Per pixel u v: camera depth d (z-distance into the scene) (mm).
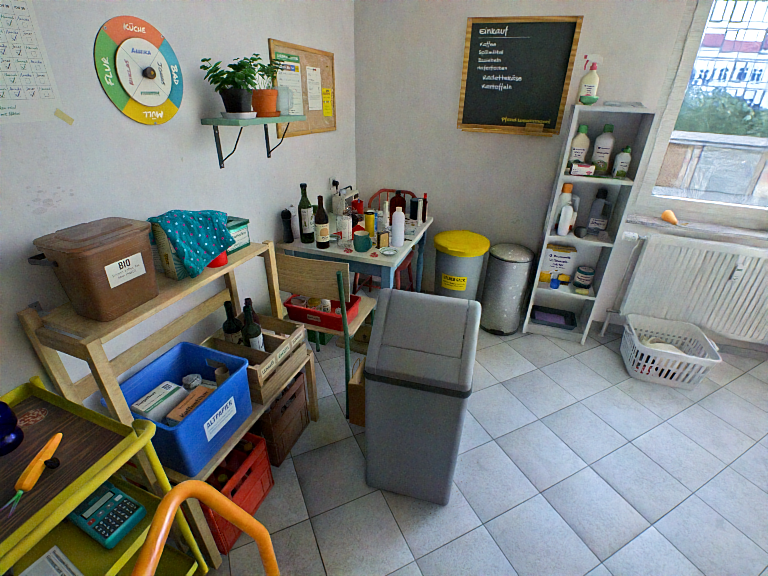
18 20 781
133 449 722
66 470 730
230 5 1342
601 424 1817
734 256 2016
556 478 1549
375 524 1366
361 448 1670
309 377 1667
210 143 1386
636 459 1634
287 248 1877
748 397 1992
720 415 1872
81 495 631
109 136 1030
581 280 2339
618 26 1839
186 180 1314
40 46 831
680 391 2034
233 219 1342
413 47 2209
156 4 1078
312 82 1934
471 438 1733
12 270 867
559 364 2236
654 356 2136
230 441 1189
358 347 2280
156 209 1220
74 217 982
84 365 1079
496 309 2421
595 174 2080
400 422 1266
